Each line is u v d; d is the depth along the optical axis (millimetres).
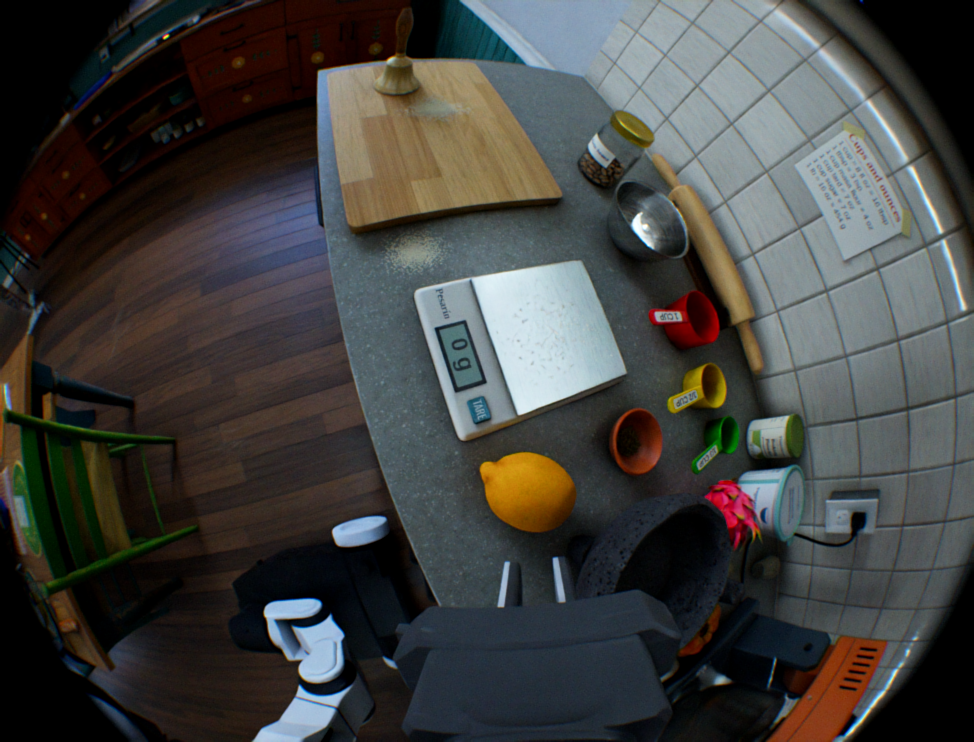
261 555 895
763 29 158
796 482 349
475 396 315
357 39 974
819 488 366
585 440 367
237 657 701
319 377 1111
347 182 332
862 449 277
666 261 477
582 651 82
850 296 270
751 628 336
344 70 372
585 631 89
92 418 652
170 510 786
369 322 325
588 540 307
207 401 947
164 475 810
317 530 992
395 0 794
